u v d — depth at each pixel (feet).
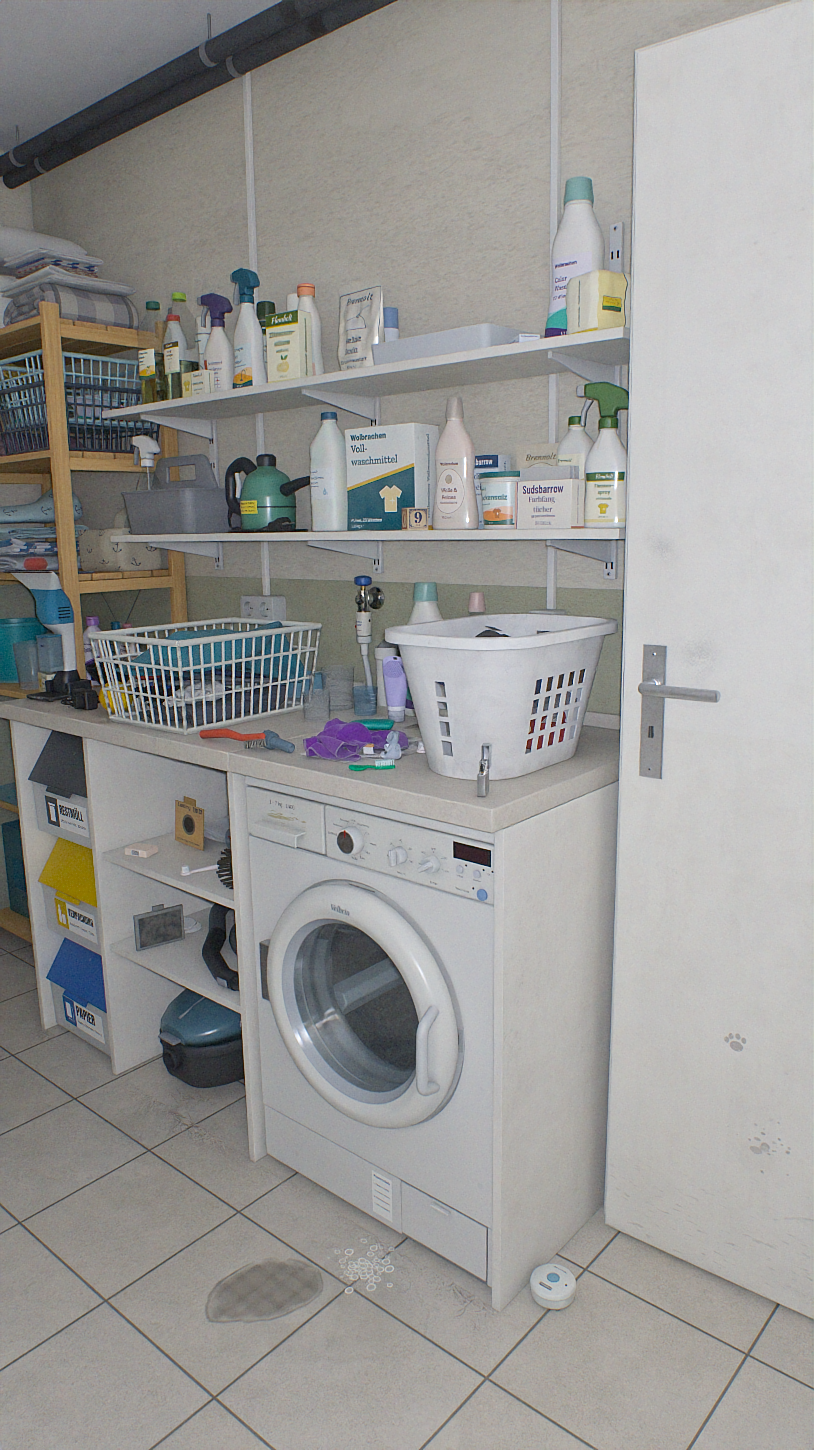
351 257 7.247
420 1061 5.052
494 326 5.675
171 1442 4.527
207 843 7.549
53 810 7.893
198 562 9.039
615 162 5.782
